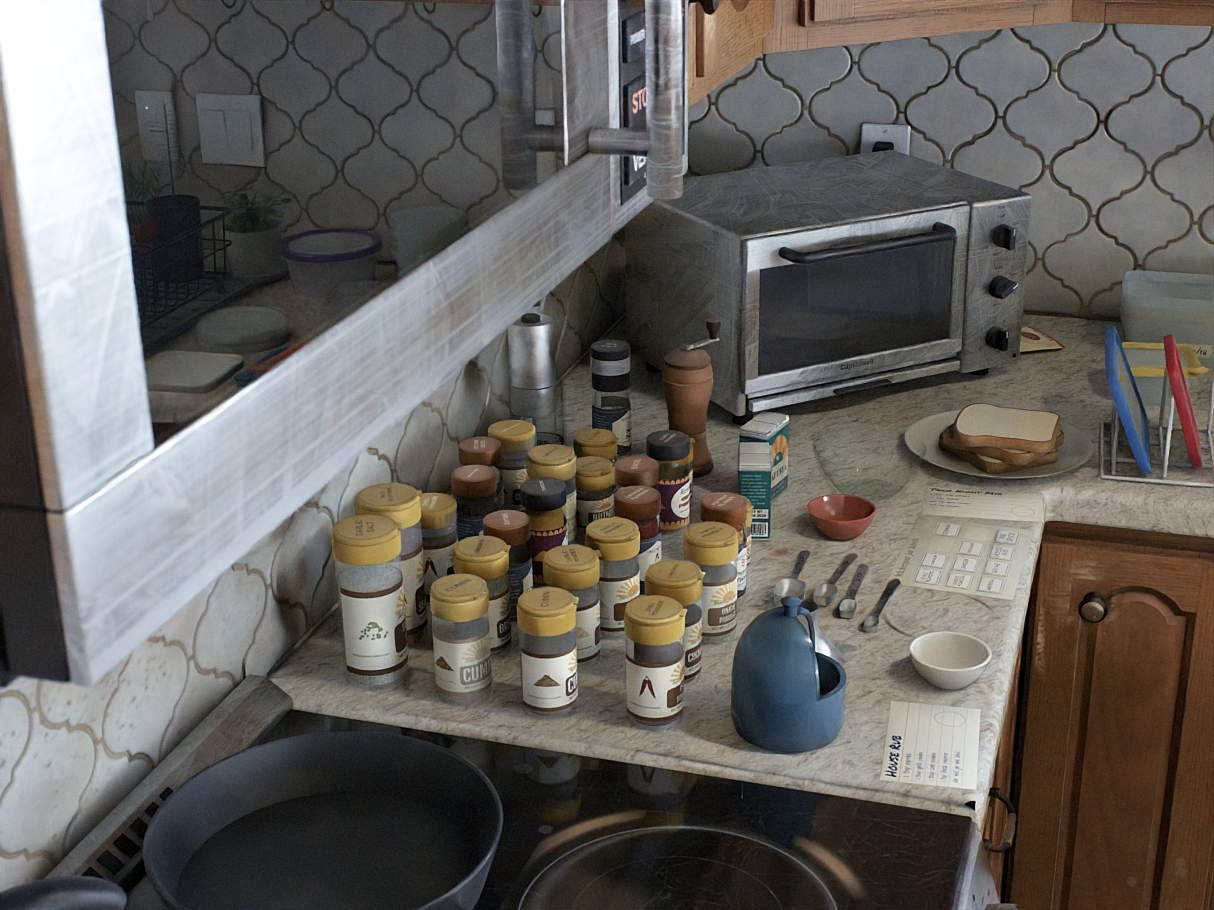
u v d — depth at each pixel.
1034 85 2.405
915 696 1.531
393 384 0.790
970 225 2.153
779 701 1.427
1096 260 2.466
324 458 0.730
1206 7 2.025
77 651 0.575
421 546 1.608
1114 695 2.026
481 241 0.876
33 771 1.249
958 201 2.148
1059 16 2.066
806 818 1.362
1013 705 2.021
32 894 0.921
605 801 1.389
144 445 0.596
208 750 1.430
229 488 0.656
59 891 0.930
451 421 1.946
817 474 1.992
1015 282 2.183
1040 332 2.414
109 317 0.568
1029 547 1.809
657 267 2.207
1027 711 2.065
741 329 2.058
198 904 1.264
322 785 1.395
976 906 1.313
